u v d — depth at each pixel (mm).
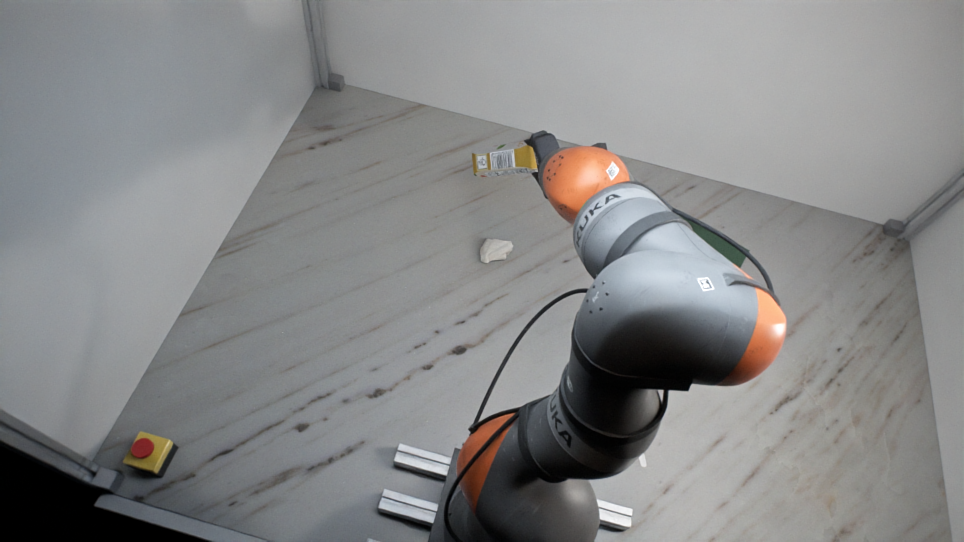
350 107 1866
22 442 1001
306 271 1558
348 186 1710
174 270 1389
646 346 604
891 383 1566
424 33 1683
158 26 1117
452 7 1593
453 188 1745
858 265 1754
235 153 1519
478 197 1738
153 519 1231
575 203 928
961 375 1478
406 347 1479
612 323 608
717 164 1812
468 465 876
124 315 1249
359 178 1729
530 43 1626
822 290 1695
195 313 1467
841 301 1683
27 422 1056
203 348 1424
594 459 739
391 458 1340
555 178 957
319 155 1757
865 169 1693
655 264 613
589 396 683
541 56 1651
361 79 1881
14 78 853
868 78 1470
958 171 1623
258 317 1479
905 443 1484
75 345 1127
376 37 1734
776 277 1702
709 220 1783
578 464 753
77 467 1178
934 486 1435
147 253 1271
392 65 1805
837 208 1837
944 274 1633
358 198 1693
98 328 1179
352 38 1758
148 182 1211
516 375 1471
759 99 1594
